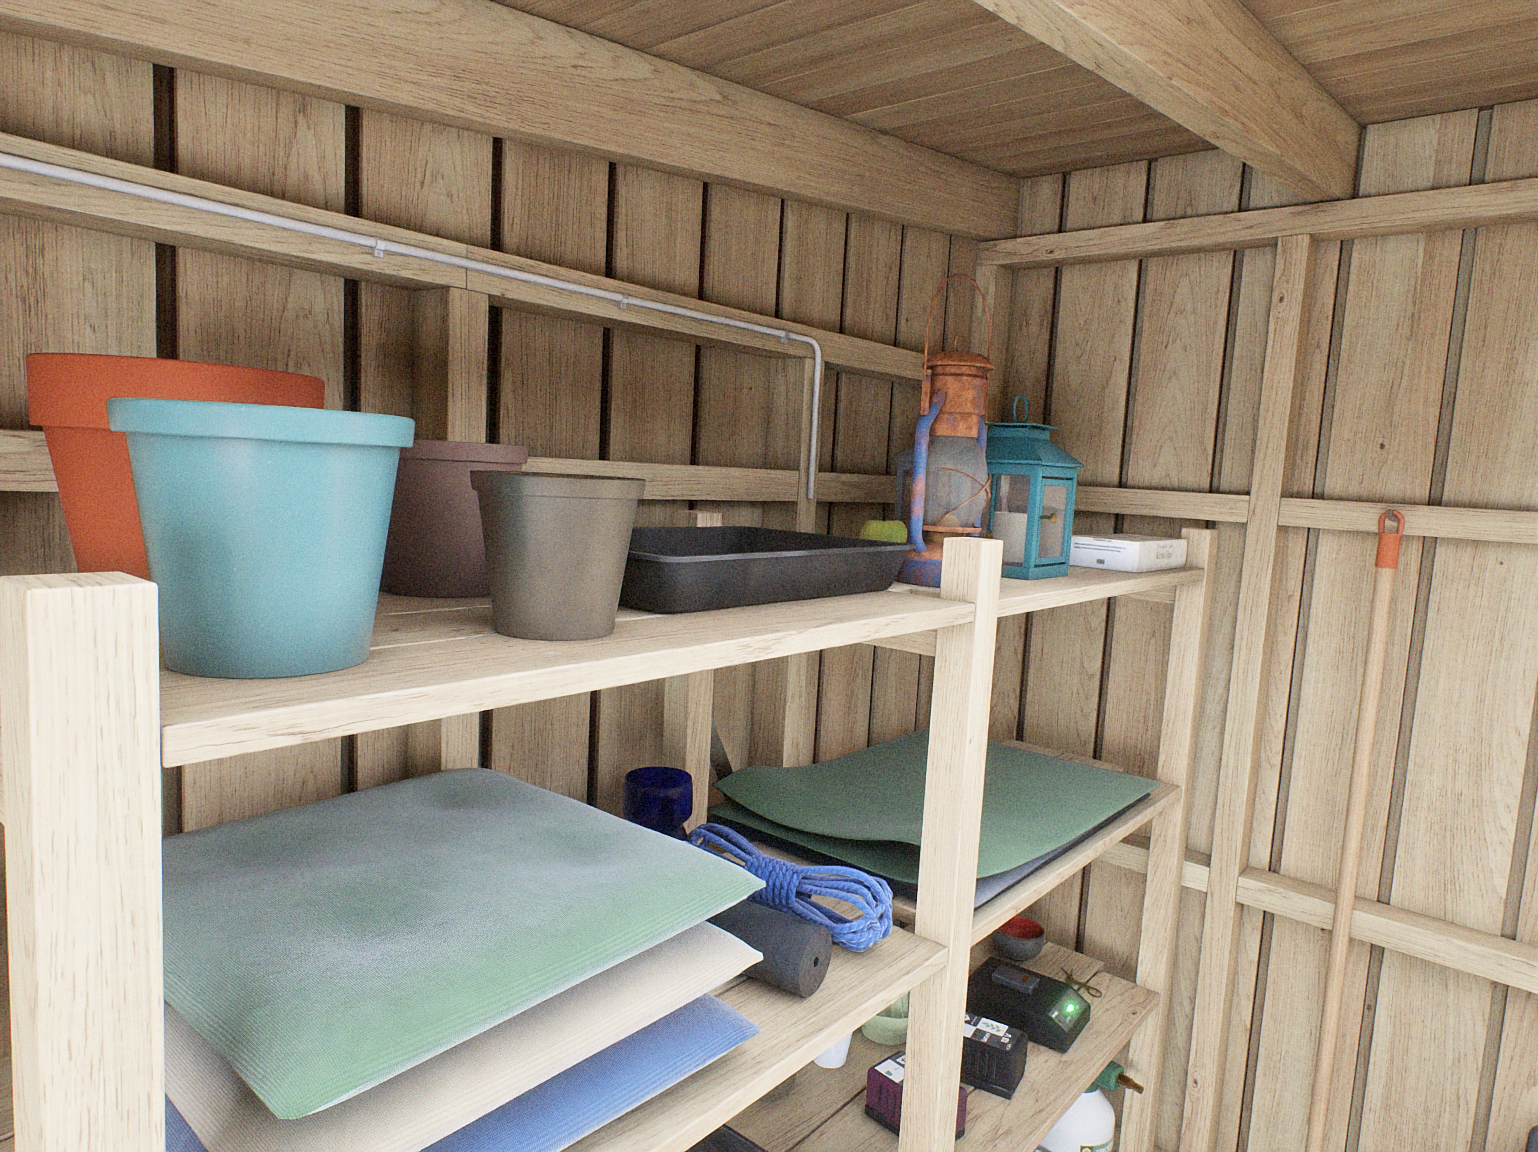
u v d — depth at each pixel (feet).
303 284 3.029
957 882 3.263
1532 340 4.608
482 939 2.046
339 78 2.900
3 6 2.291
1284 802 5.464
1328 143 4.538
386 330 3.252
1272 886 5.251
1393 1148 5.138
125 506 2.043
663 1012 2.321
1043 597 3.556
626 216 3.981
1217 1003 5.459
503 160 3.539
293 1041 1.709
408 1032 1.786
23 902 1.284
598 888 2.318
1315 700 5.274
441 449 2.529
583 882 2.345
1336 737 5.217
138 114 2.646
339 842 2.483
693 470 4.125
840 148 4.771
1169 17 2.871
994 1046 4.381
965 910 3.334
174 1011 2.075
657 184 4.089
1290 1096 5.450
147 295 2.710
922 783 4.713
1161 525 5.754
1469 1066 4.906
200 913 2.091
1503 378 4.685
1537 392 4.606
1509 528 4.518
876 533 4.229
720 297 4.454
